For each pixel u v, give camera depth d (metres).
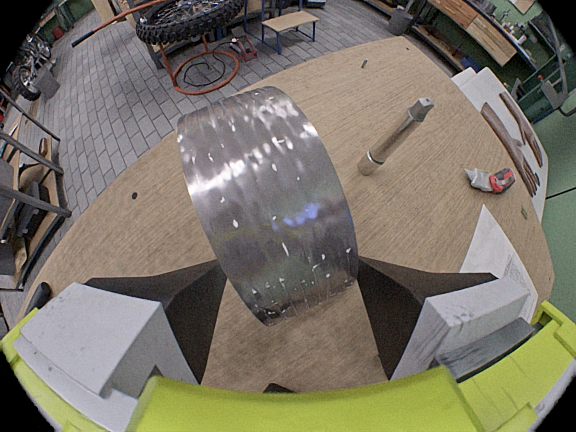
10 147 0.451
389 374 0.054
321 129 0.229
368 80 0.258
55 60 1.263
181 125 0.077
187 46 1.352
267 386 0.165
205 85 1.265
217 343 0.172
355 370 0.178
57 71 1.220
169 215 0.192
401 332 0.052
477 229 0.227
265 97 0.081
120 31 1.403
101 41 1.356
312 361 0.177
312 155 0.071
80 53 1.303
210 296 0.074
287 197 0.069
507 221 0.240
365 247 0.206
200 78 1.274
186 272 0.070
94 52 1.309
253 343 0.176
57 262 0.159
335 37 1.523
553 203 0.375
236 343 0.174
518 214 0.248
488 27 0.887
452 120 0.265
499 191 0.230
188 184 0.064
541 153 0.396
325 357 0.179
